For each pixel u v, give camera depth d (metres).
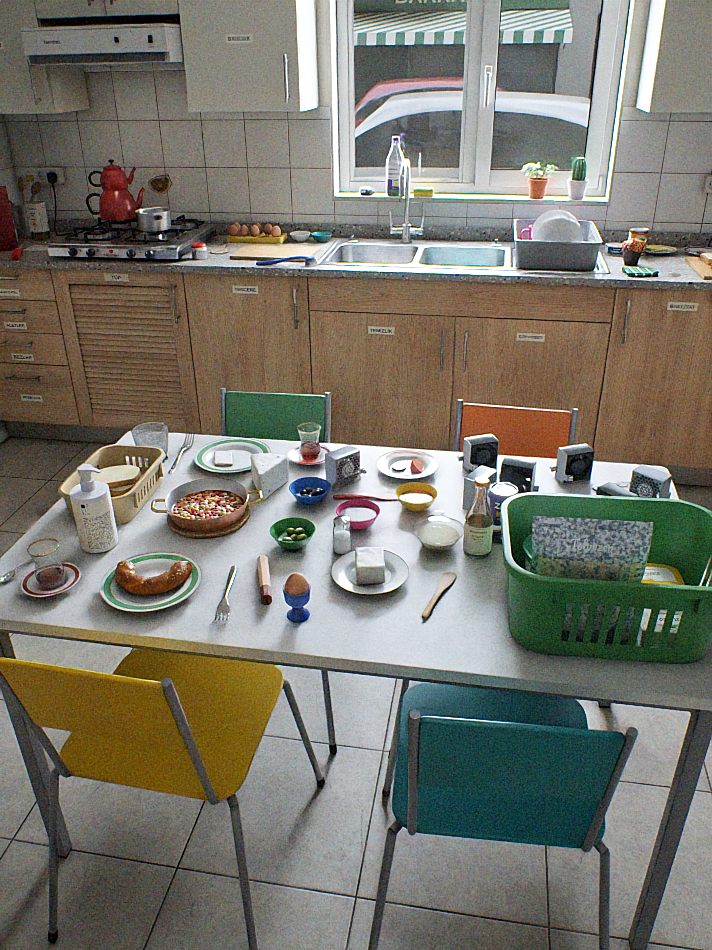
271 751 2.072
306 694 2.257
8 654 1.508
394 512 1.708
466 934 1.630
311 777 1.996
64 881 1.745
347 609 1.411
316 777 1.947
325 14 3.159
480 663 1.282
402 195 3.158
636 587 1.182
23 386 3.591
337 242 3.461
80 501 1.518
